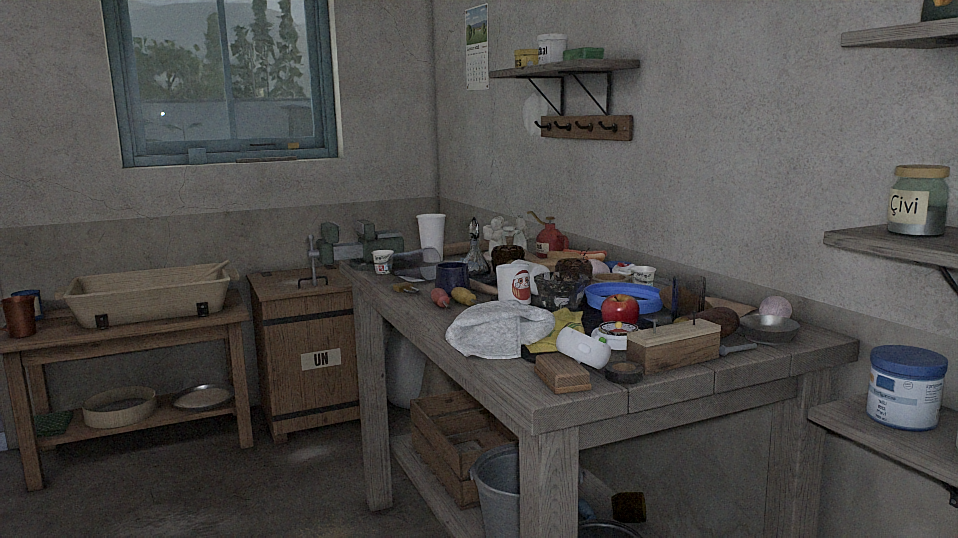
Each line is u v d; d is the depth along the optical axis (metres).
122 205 2.837
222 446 2.826
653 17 1.800
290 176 3.085
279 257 3.133
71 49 2.664
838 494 1.437
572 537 1.184
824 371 1.365
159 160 2.964
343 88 3.105
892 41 1.006
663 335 1.199
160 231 2.913
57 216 2.751
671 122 1.781
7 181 2.662
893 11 1.218
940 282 1.196
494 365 1.253
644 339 1.180
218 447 2.818
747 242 1.589
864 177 1.304
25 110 2.641
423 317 1.557
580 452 2.396
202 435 2.929
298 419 2.846
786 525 1.431
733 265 1.637
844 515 1.429
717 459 1.763
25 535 2.248
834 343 1.325
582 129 2.133
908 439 1.091
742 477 1.688
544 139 2.384
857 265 1.338
